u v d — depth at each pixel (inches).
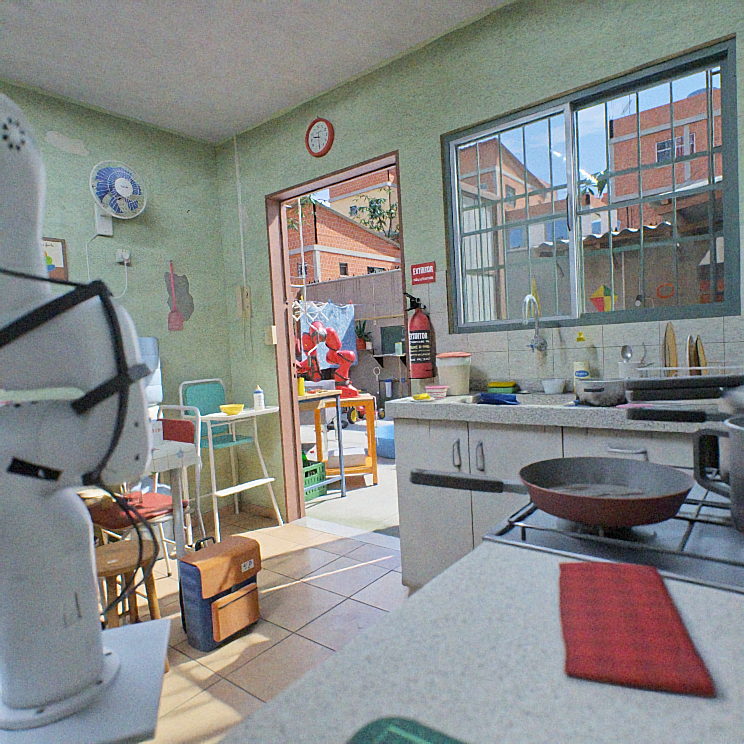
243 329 134.51
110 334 19.55
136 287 121.05
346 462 163.39
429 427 78.28
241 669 71.90
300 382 139.15
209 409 130.47
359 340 351.30
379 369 350.20
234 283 137.72
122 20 85.52
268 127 124.88
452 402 80.68
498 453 71.53
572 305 85.12
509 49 86.77
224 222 138.38
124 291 116.71
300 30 91.00
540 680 15.43
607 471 34.17
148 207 123.51
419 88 98.13
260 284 131.24
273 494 130.00
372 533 120.81
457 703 14.65
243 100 115.32
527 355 88.57
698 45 70.78
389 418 305.62
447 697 14.92
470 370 95.60
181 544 82.72
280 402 129.80
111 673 22.17
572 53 80.65
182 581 77.80
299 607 88.20
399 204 102.91
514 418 68.21
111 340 19.57
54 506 21.04
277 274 129.47
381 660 16.85
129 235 119.84
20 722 19.60
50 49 92.47
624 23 75.89
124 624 80.85
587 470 34.61
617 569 21.53
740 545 27.22
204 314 135.19
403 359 332.66
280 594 93.27
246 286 133.32
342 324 322.72
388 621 19.19
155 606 71.32
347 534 121.09
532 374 88.29
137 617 75.24
